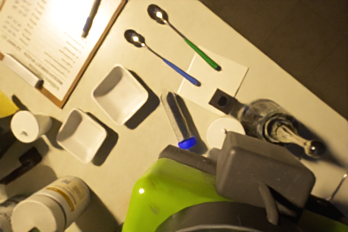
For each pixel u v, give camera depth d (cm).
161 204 6.9
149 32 35.7
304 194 6.7
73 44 37.9
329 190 34.1
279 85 33.2
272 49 114.0
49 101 41.0
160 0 34.6
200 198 7.0
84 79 39.0
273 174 6.8
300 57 112.2
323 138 33.2
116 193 41.3
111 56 37.5
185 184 7.6
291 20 110.5
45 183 44.0
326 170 33.8
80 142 40.9
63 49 38.4
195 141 34.6
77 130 40.7
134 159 39.5
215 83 34.9
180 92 36.1
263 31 113.5
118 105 38.5
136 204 7.2
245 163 7.0
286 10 110.2
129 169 40.0
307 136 33.6
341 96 111.4
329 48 109.2
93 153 38.4
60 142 39.5
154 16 35.0
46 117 39.4
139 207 7.1
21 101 42.2
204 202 6.4
